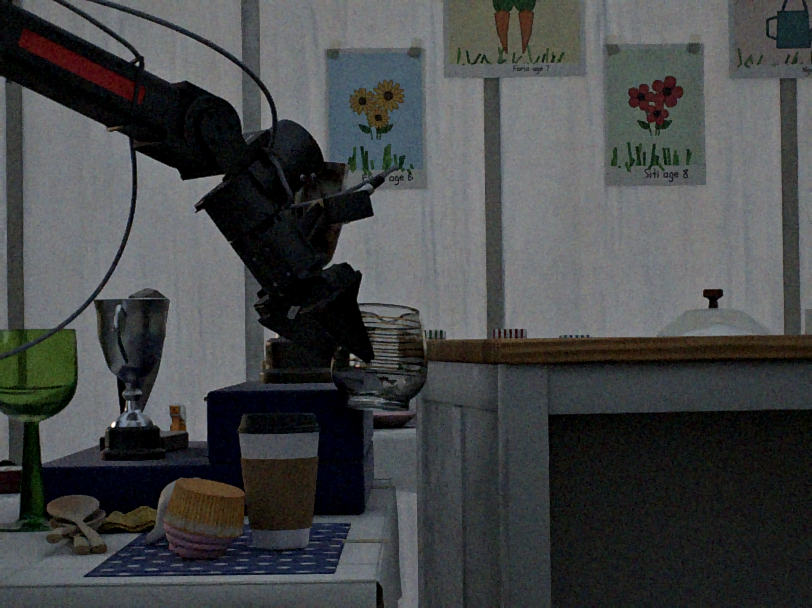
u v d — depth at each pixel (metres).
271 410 1.765
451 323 3.865
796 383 2.167
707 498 2.459
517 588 2.101
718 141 3.880
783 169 3.866
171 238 3.871
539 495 2.107
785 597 2.474
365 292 3.870
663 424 2.451
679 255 3.872
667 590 2.447
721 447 2.464
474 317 3.866
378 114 3.870
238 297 3.871
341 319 1.657
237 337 3.869
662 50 3.870
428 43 3.877
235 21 3.881
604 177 3.876
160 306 1.850
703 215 3.876
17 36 1.523
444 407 2.511
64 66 1.549
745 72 3.869
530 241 3.874
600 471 2.436
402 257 3.868
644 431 2.447
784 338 2.149
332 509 1.763
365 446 1.814
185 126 1.613
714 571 2.459
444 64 3.869
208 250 3.875
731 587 2.462
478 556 2.298
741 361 2.157
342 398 1.765
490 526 2.226
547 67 3.870
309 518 1.473
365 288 3.870
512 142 3.878
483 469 2.263
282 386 1.891
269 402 1.765
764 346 2.144
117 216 3.875
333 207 1.689
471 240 3.869
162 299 1.850
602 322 3.871
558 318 3.872
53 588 1.281
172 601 1.279
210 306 3.873
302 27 3.883
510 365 2.105
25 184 3.882
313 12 3.884
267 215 1.661
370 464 2.012
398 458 3.266
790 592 2.475
